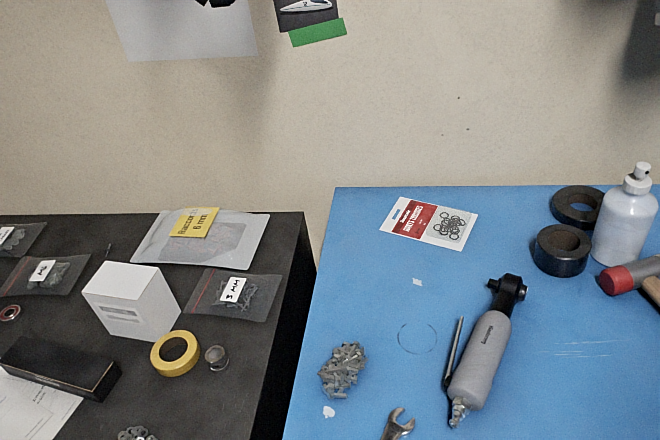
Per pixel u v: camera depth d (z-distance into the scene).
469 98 0.763
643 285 0.641
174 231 0.836
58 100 0.831
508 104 0.764
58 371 0.679
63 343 0.755
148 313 0.693
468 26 0.691
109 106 0.830
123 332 0.740
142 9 0.715
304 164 0.874
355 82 0.762
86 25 0.739
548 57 0.710
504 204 0.809
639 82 0.723
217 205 0.957
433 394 0.592
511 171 0.846
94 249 0.901
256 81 0.776
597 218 0.682
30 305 0.820
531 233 0.757
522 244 0.743
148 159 0.897
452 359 0.592
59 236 0.940
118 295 0.677
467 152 0.828
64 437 0.644
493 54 0.715
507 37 0.697
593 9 0.662
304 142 0.844
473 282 0.704
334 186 0.901
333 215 0.841
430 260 0.743
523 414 0.562
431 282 0.713
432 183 0.877
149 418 0.648
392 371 0.620
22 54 0.780
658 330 0.615
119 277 0.702
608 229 0.659
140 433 0.630
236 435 0.617
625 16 0.665
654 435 0.529
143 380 0.691
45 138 0.886
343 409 0.592
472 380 0.553
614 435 0.533
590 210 0.776
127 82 0.797
